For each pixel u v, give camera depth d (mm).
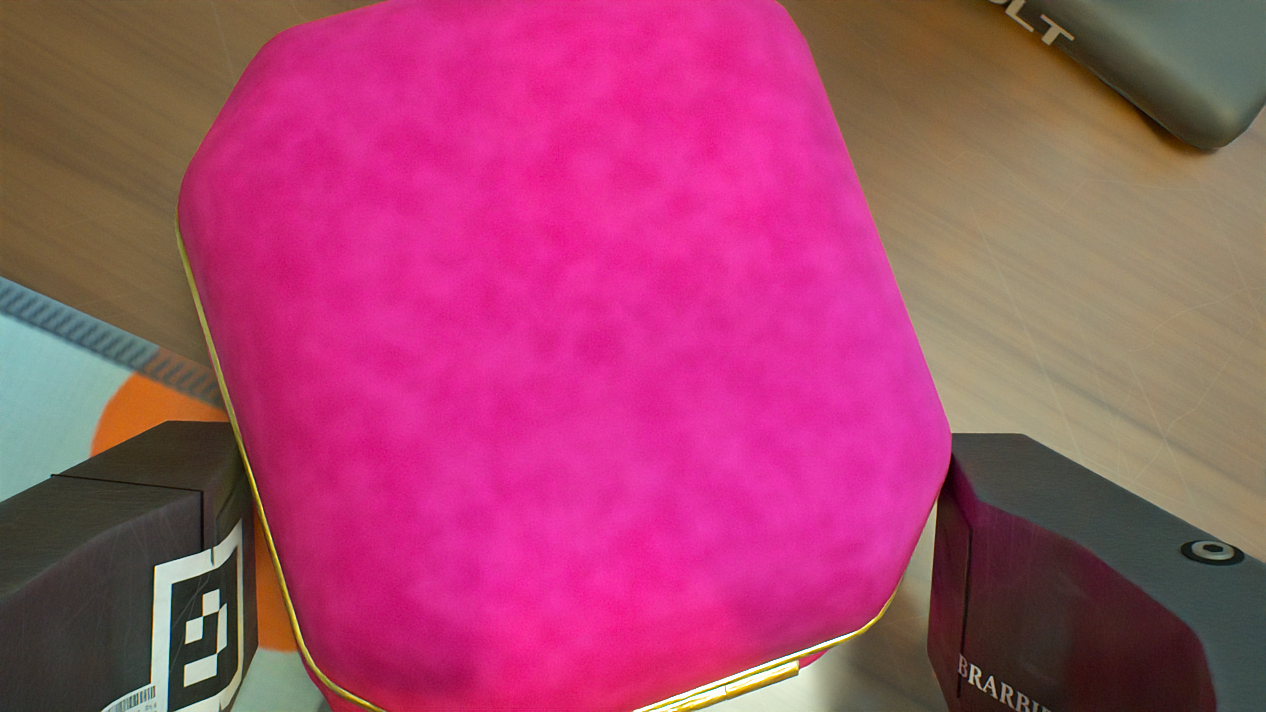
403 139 174
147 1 232
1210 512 231
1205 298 237
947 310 233
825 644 188
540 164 175
